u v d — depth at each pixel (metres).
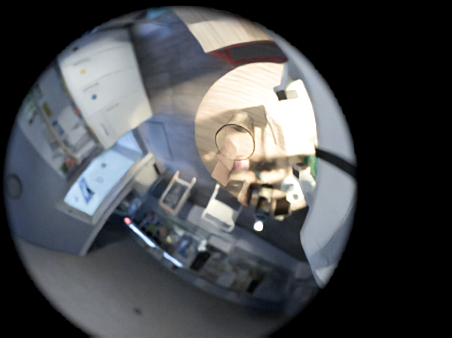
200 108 0.308
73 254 1.191
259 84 0.138
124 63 0.537
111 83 0.612
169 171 2.655
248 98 0.190
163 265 4.627
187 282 3.859
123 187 2.109
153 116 1.430
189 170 2.104
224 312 1.699
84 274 0.996
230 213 0.990
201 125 0.366
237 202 1.940
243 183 0.467
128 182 2.184
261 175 0.361
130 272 2.345
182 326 0.856
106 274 1.533
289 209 0.277
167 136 1.657
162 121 1.429
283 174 0.278
